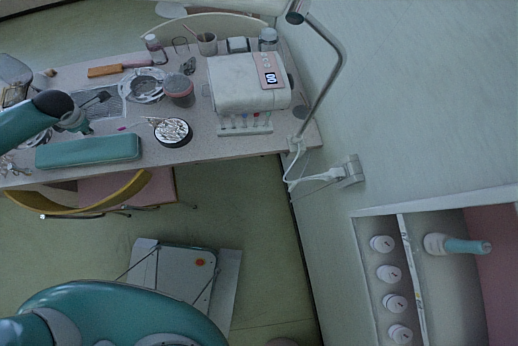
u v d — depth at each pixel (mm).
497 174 219
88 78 768
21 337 361
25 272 1251
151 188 957
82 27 1768
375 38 363
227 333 1066
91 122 723
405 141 363
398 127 373
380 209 305
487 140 224
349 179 538
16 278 1237
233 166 1455
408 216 260
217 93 654
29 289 1224
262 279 1286
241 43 758
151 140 708
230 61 680
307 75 715
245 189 1420
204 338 467
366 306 590
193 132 717
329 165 707
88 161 640
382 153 434
